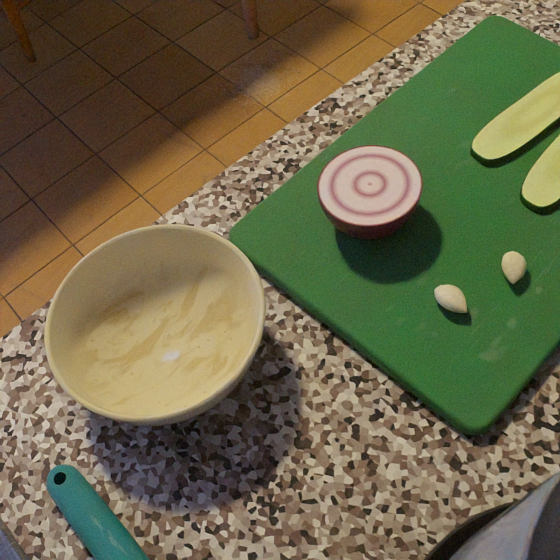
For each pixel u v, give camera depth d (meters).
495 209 0.532
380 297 0.500
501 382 0.459
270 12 2.114
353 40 2.015
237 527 0.436
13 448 0.475
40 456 0.471
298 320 0.510
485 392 0.456
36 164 1.864
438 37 0.656
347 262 0.517
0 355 0.514
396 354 0.476
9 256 1.710
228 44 2.049
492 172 0.550
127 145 1.869
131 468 0.462
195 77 1.986
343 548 0.424
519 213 0.528
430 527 0.426
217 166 1.801
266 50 2.021
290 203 0.550
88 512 0.430
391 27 2.034
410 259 0.514
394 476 0.445
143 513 0.445
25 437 0.479
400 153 0.520
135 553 0.411
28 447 0.475
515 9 0.671
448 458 0.448
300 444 0.462
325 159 0.570
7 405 0.493
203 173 1.793
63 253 1.700
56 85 2.025
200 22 2.116
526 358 0.466
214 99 1.931
